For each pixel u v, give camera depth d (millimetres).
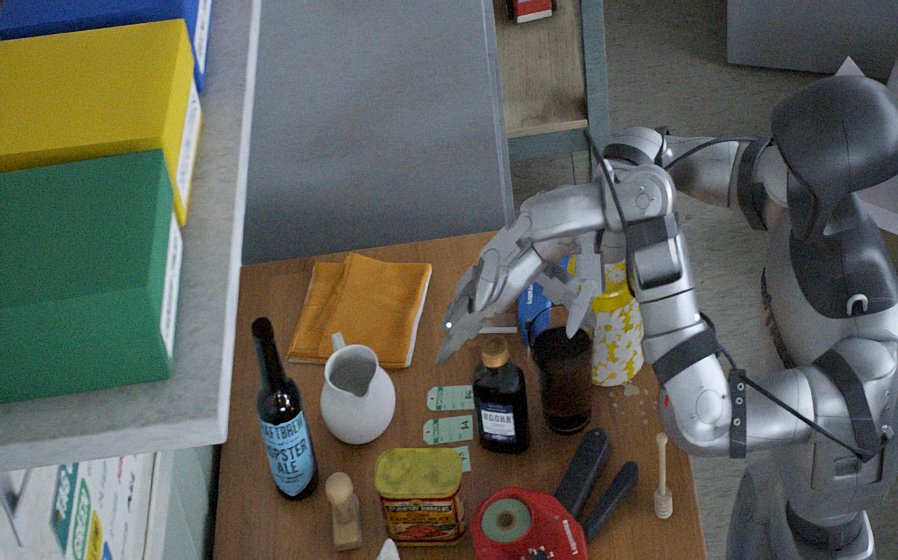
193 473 1871
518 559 1773
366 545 1855
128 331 1026
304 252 2288
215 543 1886
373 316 2083
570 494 1827
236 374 2060
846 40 3644
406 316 2062
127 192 1066
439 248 2164
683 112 3715
